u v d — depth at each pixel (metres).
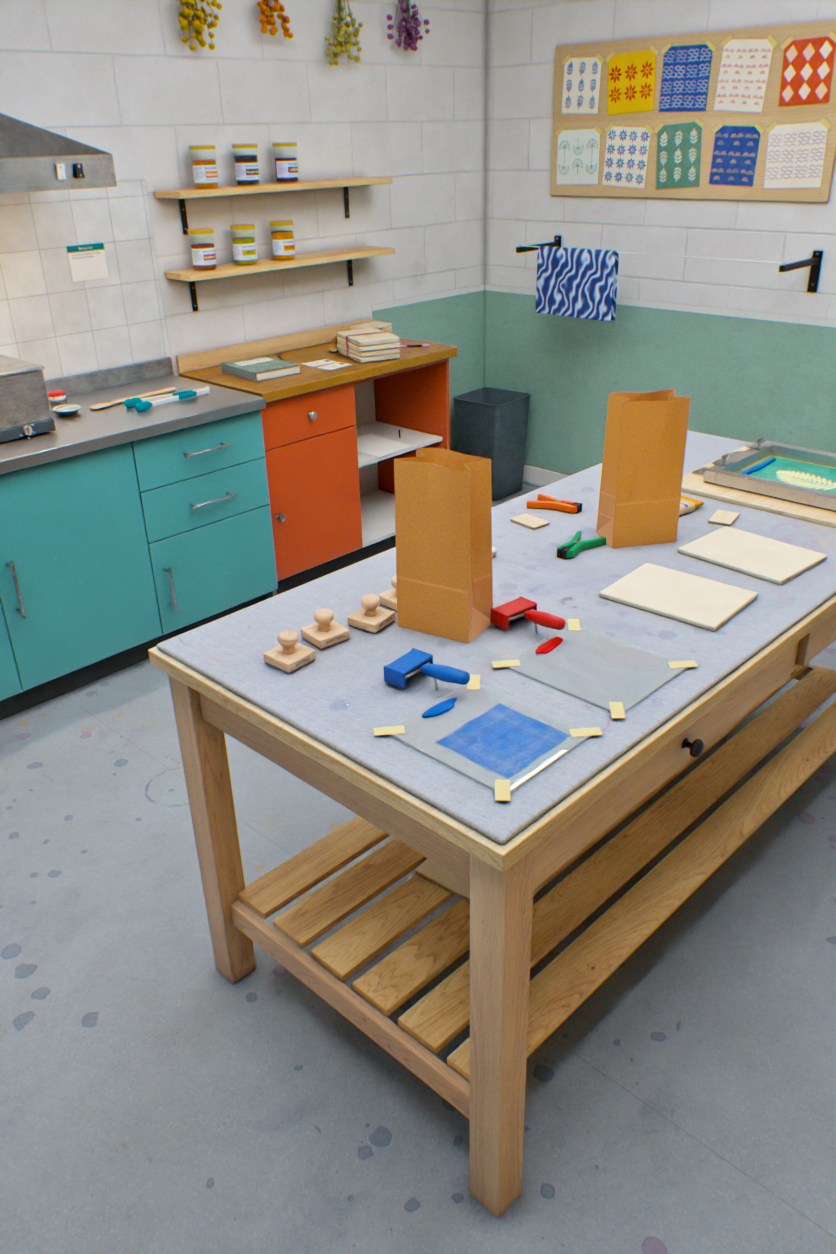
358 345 4.045
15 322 3.452
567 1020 2.143
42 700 3.414
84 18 3.316
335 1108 1.964
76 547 3.251
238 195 3.943
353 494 4.190
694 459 2.850
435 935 2.045
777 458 2.784
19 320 3.460
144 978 2.281
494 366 5.297
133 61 3.478
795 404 4.205
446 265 4.908
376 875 2.215
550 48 4.431
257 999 2.217
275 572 3.924
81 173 2.917
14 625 3.175
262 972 2.289
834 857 2.596
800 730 3.142
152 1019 2.174
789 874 2.542
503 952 1.457
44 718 3.324
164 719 3.299
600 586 2.078
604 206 4.514
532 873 1.444
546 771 1.484
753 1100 1.956
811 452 2.726
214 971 2.295
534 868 1.459
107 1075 2.047
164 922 2.443
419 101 4.465
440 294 4.937
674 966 2.273
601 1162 1.847
